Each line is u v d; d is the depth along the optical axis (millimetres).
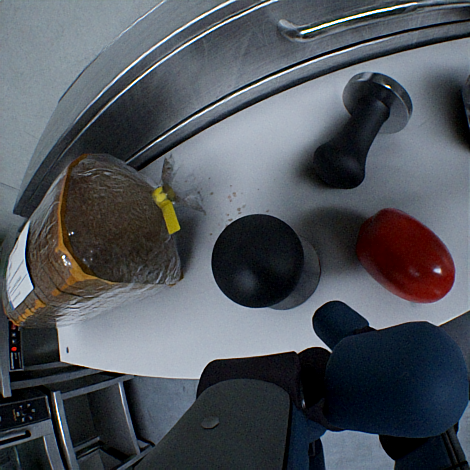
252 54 159
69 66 371
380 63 151
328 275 132
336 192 145
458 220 95
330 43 149
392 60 145
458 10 78
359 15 95
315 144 163
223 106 211
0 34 202
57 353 1153
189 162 225
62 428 566
